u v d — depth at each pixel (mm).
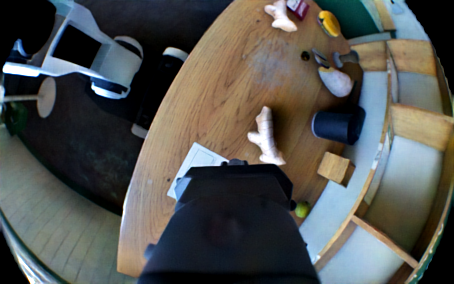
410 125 143
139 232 310
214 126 293
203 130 289
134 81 687
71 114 705
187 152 292
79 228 547
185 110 270
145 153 270
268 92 302
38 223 256
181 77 250
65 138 726
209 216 54
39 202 362
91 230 618
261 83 293
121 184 973
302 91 325
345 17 348
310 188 426
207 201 65
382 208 218
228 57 261
